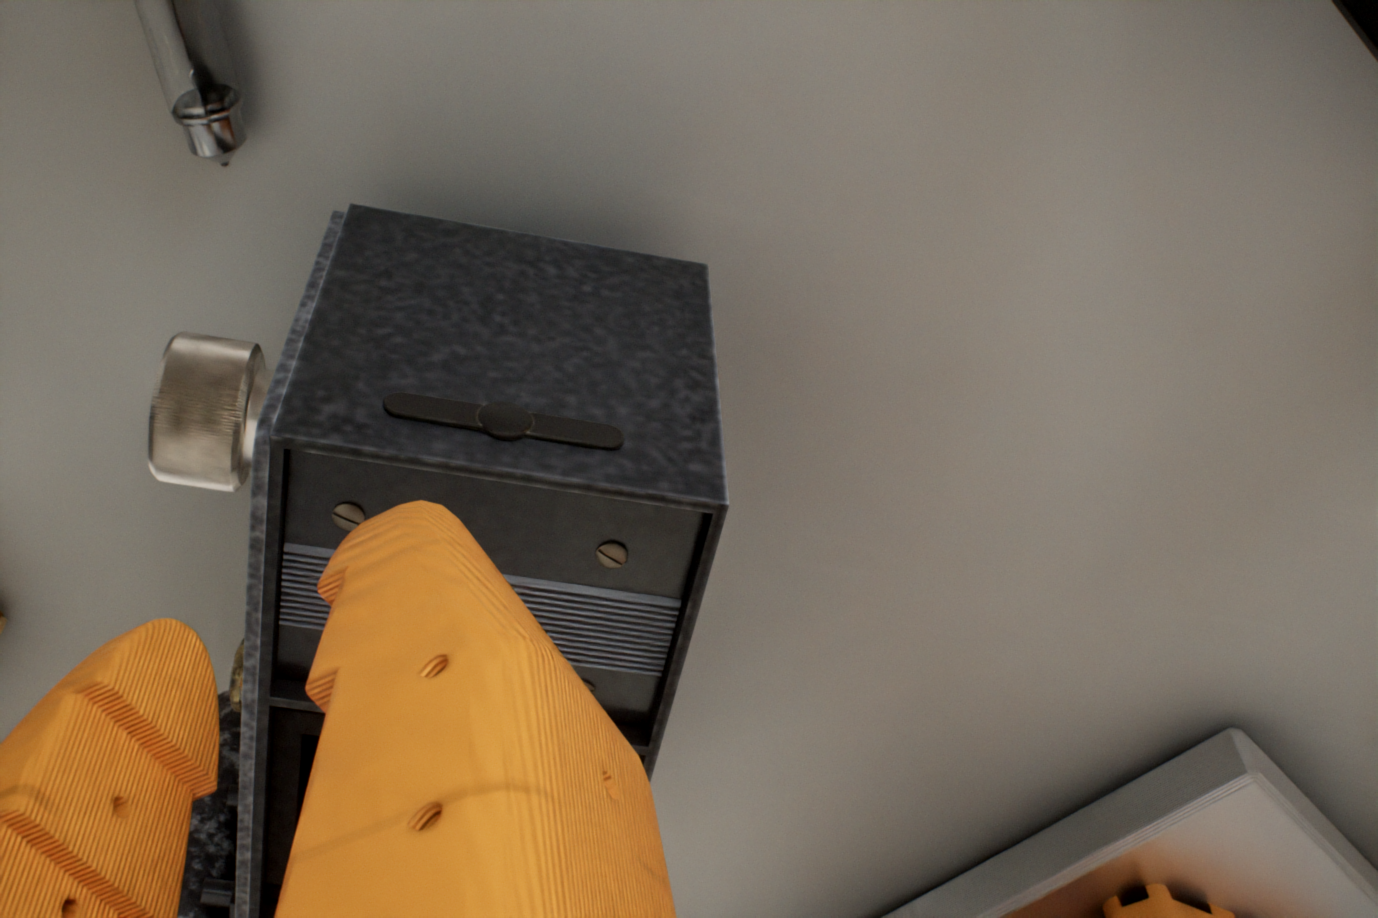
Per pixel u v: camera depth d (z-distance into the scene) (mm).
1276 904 244
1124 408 198
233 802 177
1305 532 213
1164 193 178
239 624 216
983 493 206
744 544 210
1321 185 178
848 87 169
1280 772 237
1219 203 179
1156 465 204
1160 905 235
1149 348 192
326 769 69
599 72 167
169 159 171
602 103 169
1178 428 200
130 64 164
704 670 225
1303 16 165
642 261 164
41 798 83
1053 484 205
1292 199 179
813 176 175
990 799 246
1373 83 170
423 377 137
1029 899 241
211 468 149
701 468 135
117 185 172
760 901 261
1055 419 199
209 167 172
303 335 139
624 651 144
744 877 256
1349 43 167
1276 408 199
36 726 88
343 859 63
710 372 148
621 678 147
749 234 180
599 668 146
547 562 138
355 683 74
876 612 219
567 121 170
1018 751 239
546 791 63
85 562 207
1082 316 189
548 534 136
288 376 133
